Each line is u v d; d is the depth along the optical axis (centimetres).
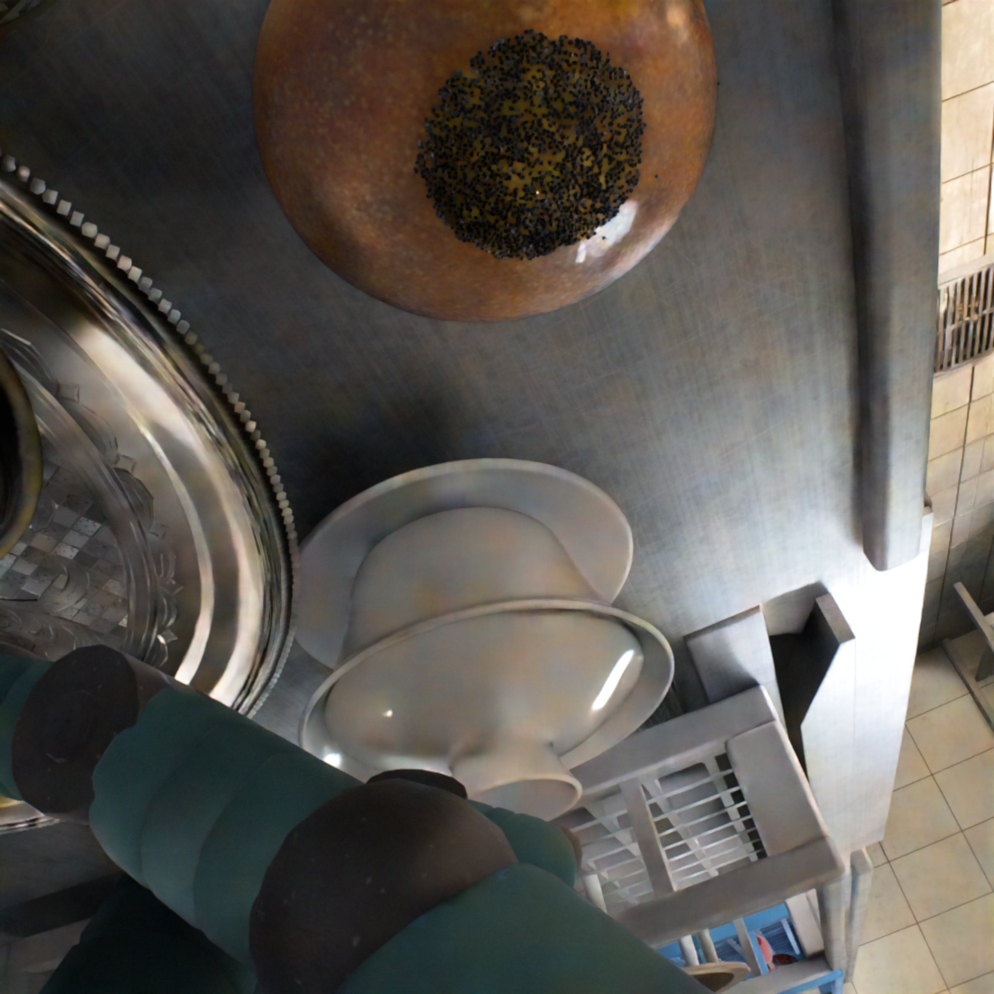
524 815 10.3
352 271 14.6
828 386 24.1
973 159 120.7
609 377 21.9
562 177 12.7
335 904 5.2
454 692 18.3
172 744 6.5
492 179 12.5
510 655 18.2
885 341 21.6
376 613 19.2
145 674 7.2
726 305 20.9
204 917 5.8
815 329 22.2
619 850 50.3
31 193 11.8
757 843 59.8
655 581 29.9
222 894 5.7
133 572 19.9
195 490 18.0
